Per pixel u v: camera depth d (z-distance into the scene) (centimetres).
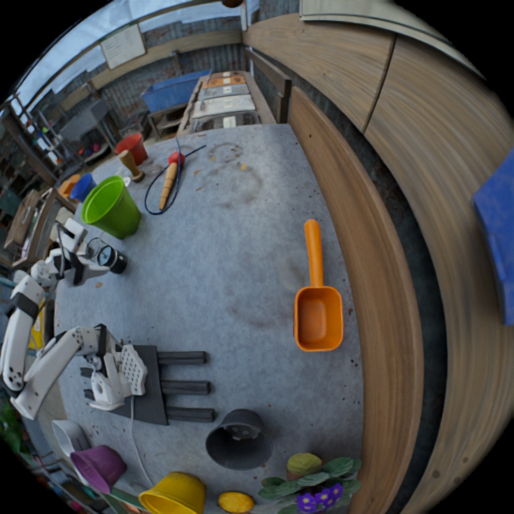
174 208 38.0
